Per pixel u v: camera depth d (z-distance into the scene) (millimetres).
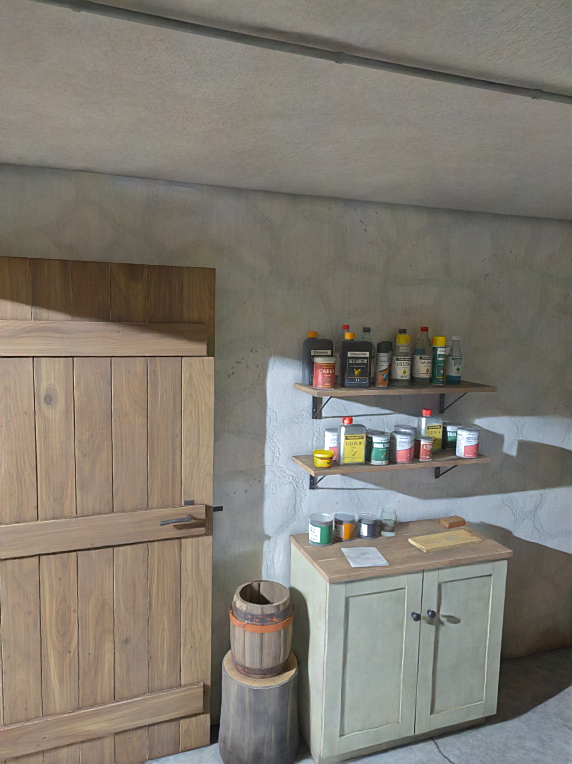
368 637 2229
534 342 2815
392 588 2227
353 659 2219
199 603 2271
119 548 2126
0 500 1957
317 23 941
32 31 1002
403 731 2340
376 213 2432
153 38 1010
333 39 994
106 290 1986
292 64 1097
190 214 2170
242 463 2377
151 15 908
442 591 2323
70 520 2033
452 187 2108
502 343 2753
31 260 1891
